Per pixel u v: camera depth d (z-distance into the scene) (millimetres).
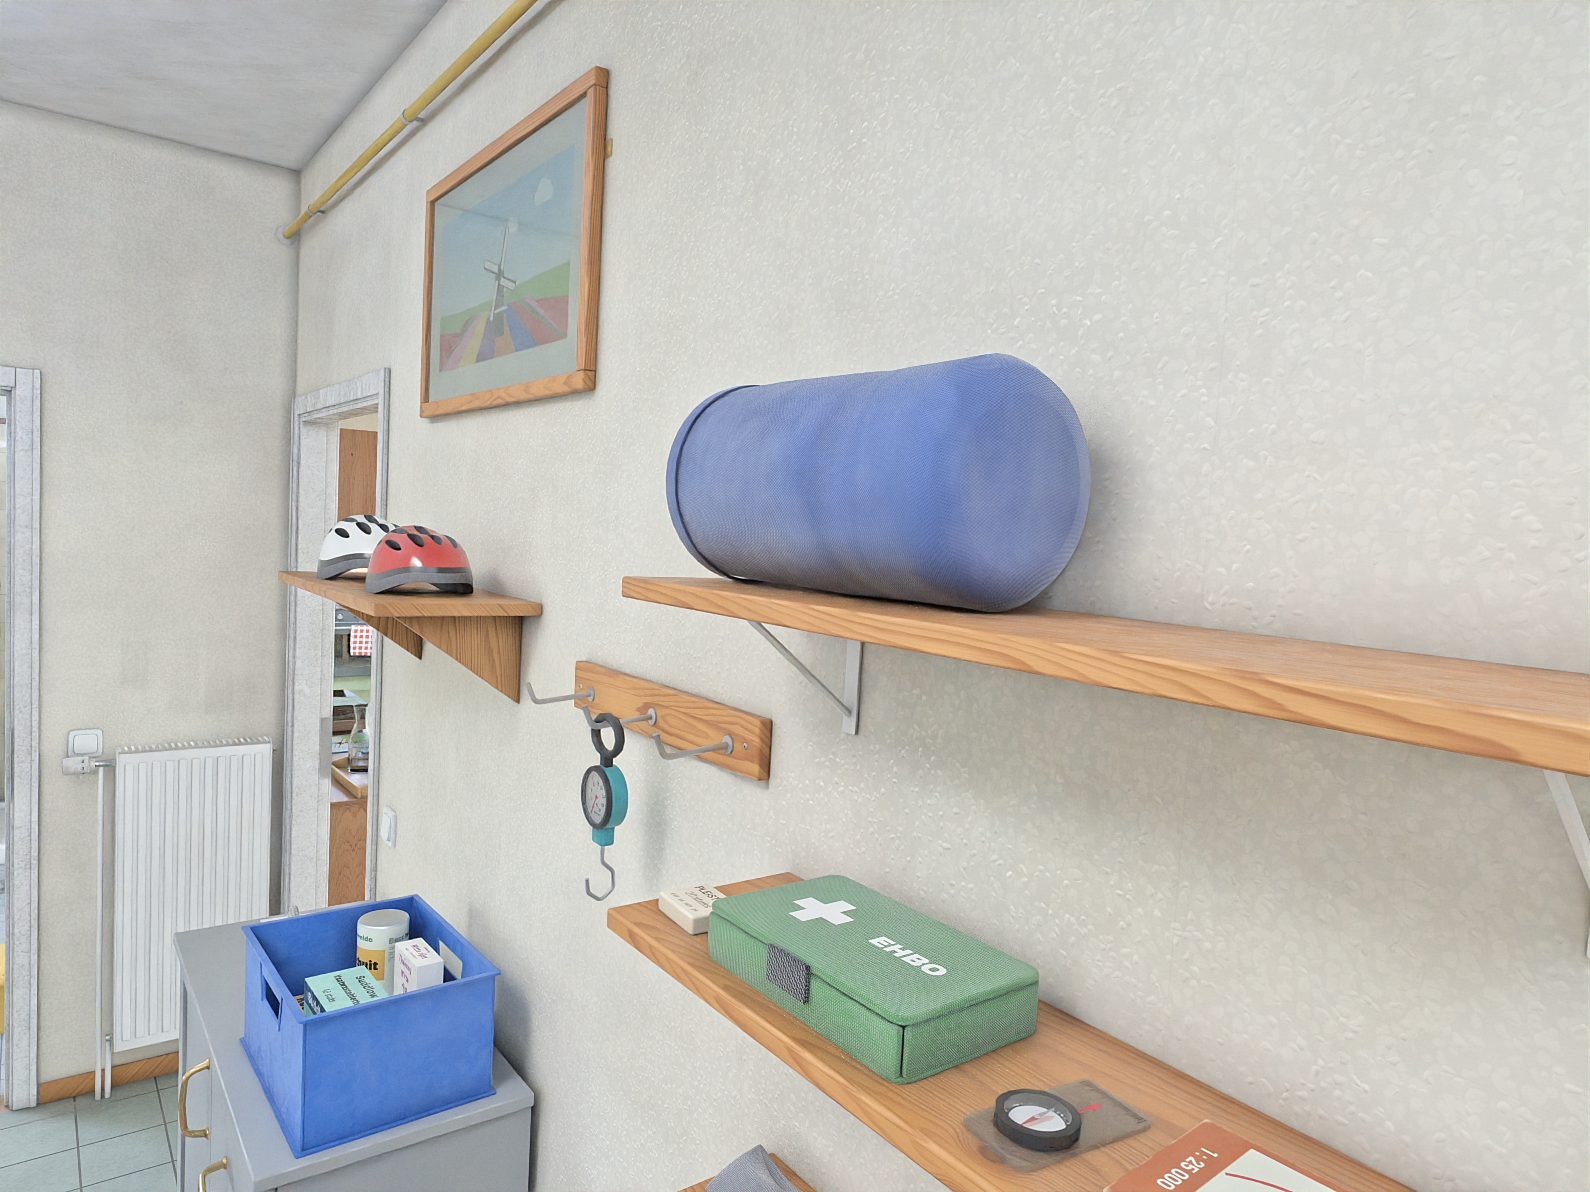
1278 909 670
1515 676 500
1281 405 669
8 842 2841
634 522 1384
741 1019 782
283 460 3153
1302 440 658
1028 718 838
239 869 3102
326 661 3188
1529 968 558
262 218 3060
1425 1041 599
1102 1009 779
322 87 2468
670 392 1308
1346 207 637
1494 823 571
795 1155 1089
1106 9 779
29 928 2853
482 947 1841
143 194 2874
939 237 922
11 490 2752
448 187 1940
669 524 1309
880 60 986
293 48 2264
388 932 1746
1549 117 552
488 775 1820
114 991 2926
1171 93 735
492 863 1803
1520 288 562
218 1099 1691
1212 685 472
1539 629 555
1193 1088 700
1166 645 559
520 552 1705
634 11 1389
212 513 3048
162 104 2634
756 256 1154
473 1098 1576
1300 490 659
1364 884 627
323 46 2246
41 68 2450
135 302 2885
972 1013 717
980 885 879
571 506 1545
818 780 1060
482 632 1654
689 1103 1264
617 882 1420
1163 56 740
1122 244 767
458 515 1952
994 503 684
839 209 1036
